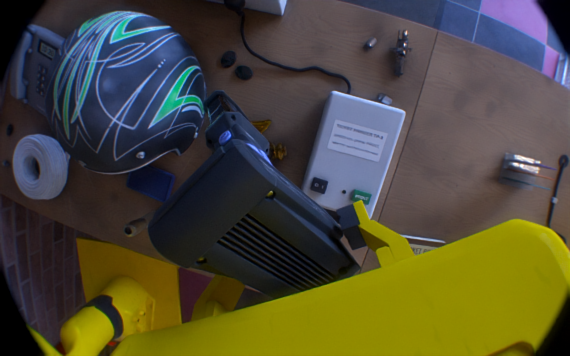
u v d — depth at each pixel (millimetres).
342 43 528
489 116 526
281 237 106
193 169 595
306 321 91
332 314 89
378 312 82
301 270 119
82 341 503
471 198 557
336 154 442
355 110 428
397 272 90
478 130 533
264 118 565
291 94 553
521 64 502
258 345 91
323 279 132
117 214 630
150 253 639
